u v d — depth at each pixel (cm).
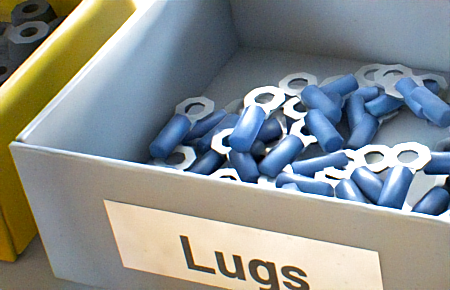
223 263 28.6
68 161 28.5
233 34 38.7
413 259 26.1
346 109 35.2
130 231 29.2
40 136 29.9
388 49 37.1
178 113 35.0
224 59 38.3
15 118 31.6
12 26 40.2
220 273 28.8
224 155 33.6
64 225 30.1
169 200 28.0
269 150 34.1
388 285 26.9
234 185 27.0
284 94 35.3
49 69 32.7
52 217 30.1
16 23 39.9
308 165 32.2
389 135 34.5
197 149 34.9
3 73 37.4
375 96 35.2
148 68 34.1
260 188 26.8
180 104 35.4
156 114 34.9
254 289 28.7
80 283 31.5
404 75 35.3
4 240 31.9
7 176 31.5
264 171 32.2
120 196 28.6
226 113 35.2
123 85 33.1
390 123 34.9
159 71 34.7
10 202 31.8
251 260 28.1
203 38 36.9
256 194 26.8
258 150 33.9
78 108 31.2
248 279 28.6
